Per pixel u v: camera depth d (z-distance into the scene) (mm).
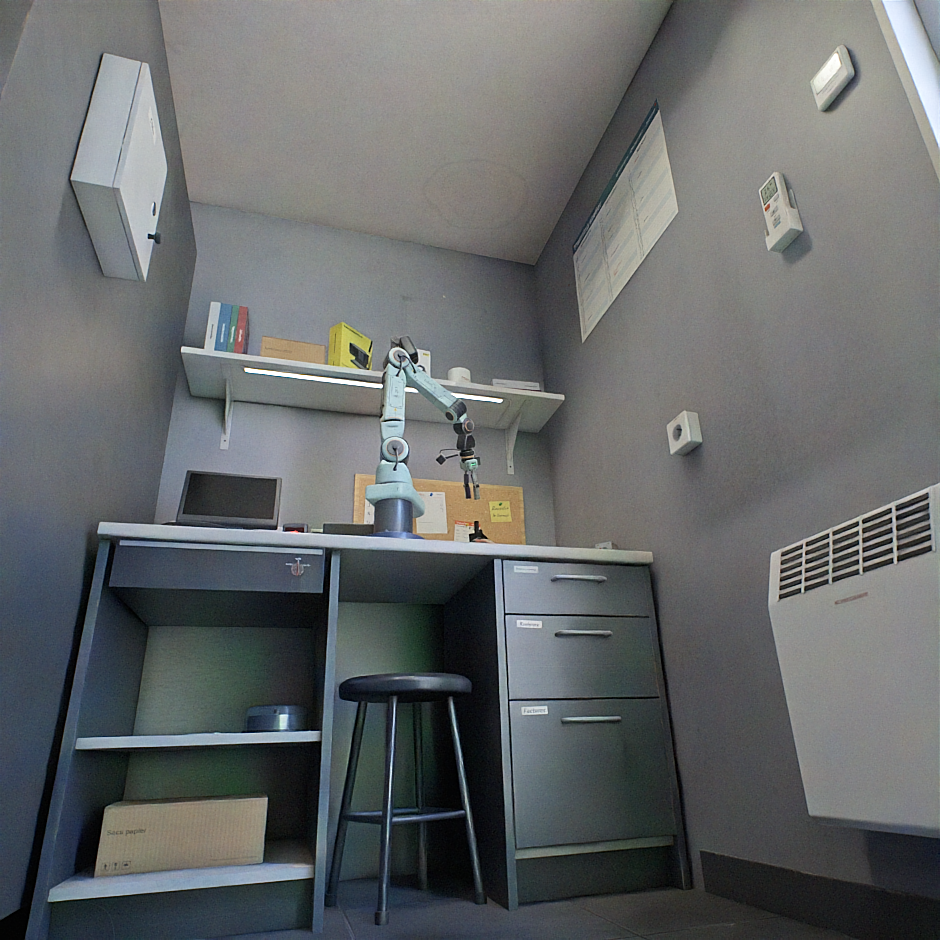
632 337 1895
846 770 963
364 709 1535
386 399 1780
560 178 2366
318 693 1542
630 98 2027
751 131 1441
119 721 1504
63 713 1233
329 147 2205
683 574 1561
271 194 2378
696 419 1543
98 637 1285
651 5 1827
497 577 1540
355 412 2269
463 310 2582
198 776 1663
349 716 1822
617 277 2011
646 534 1737
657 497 1699
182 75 1953
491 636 1528
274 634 1842
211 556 1349
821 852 1112
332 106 2067
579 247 2320
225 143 2174
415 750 1599
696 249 1613
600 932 1117
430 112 2101
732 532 1399
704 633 1466
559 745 1435
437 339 2495
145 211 1252
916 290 1019
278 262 2407
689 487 1564
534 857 1357
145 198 1245
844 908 1049
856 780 945
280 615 1592
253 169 2274
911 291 1027
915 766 860
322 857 1227
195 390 2093
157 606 1449
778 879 1188
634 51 1945
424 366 2209
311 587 1387
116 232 1168
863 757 937
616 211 2055
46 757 1159
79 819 1247
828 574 1030
